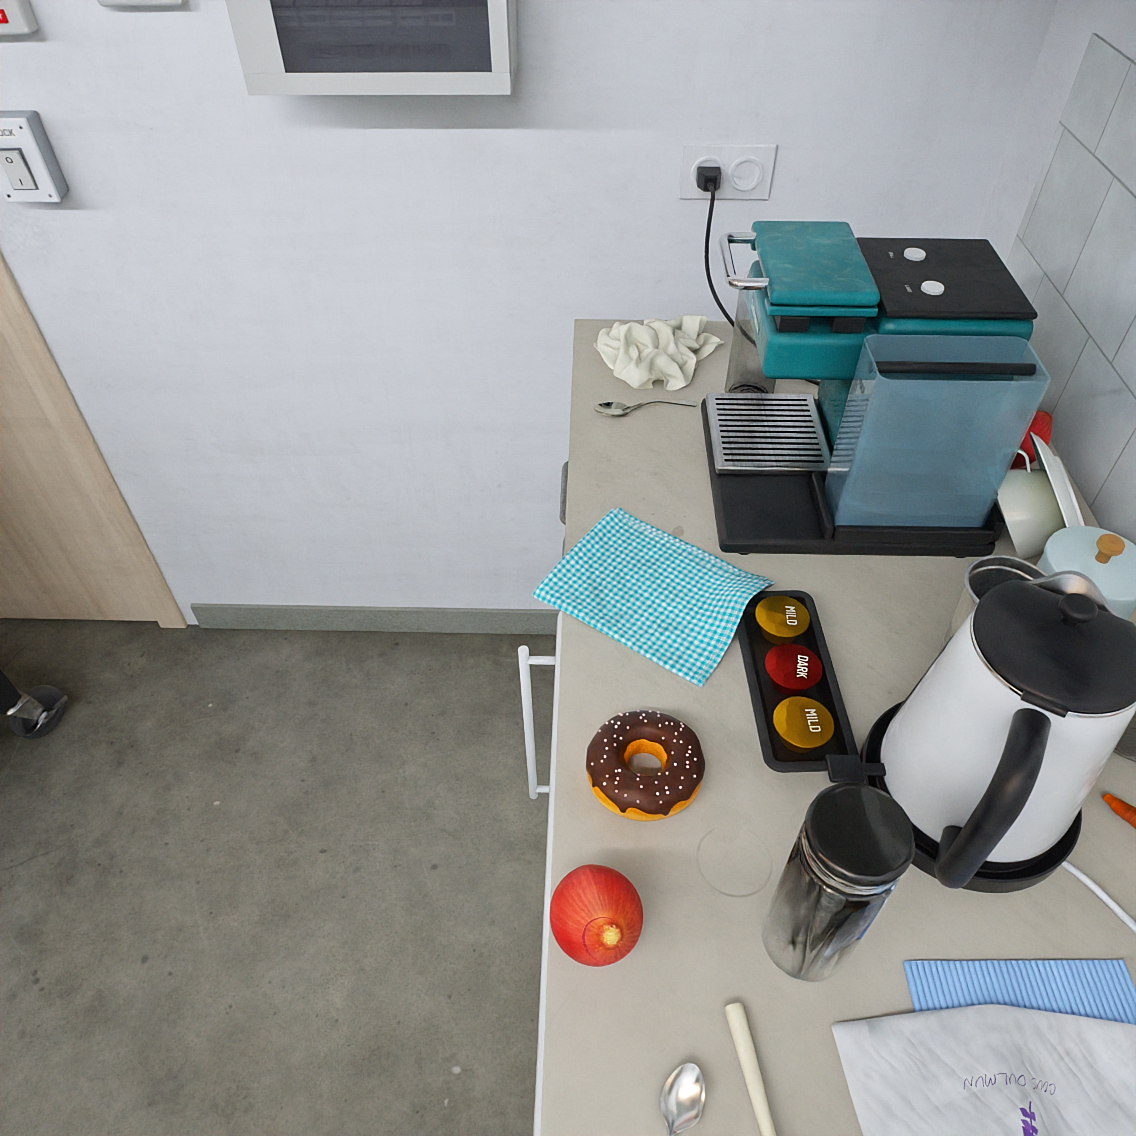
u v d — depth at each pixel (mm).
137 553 1878
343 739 1850
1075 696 562
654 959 660
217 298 1440
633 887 644
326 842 1688
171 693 1935
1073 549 810
